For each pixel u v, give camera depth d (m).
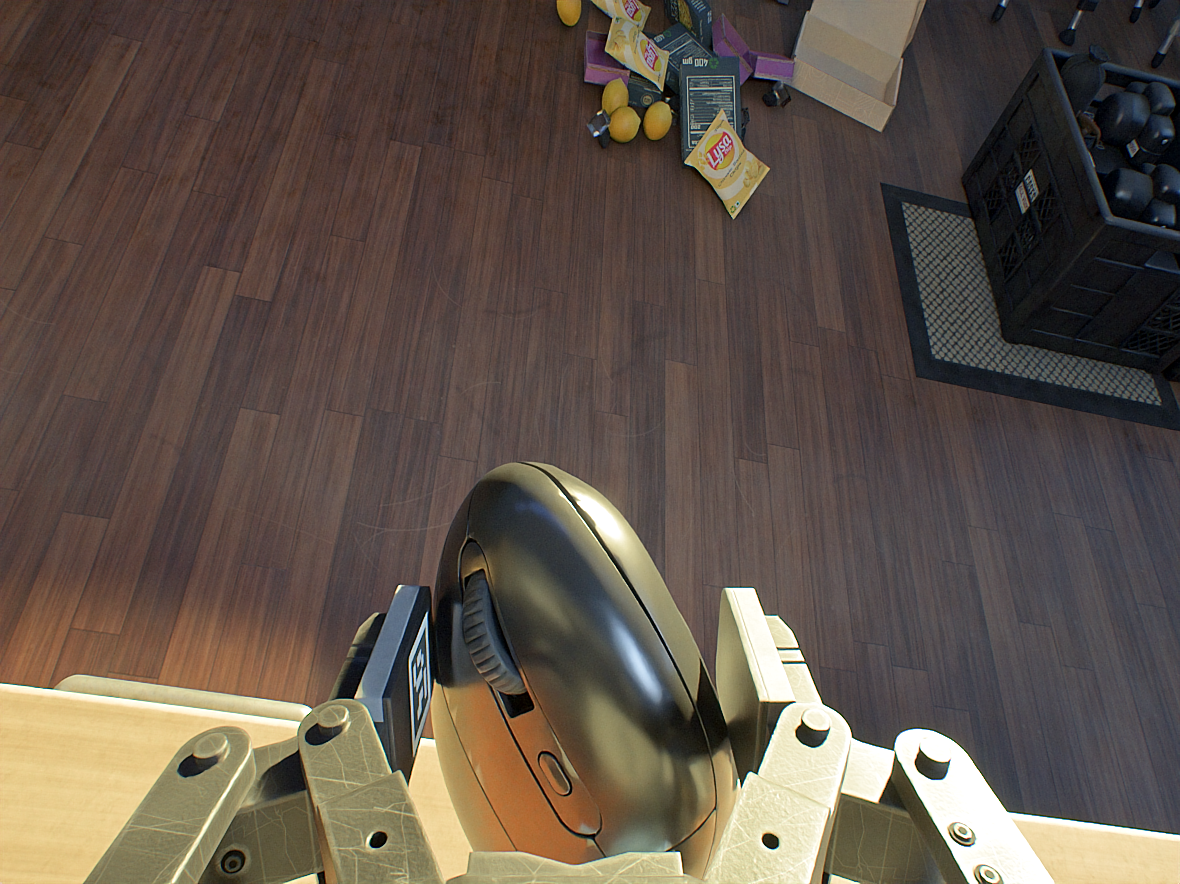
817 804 0.101
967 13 2.191
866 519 1.336
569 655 0.138
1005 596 1.322
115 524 1.076
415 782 0.257
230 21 1.576
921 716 1.191
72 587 1.028
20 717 0.242
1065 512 1.433
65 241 1.265
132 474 1.113
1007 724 1.214
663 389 1.374
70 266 1.246
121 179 1.344
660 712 0.139
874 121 1.839
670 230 1.558
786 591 1.242
